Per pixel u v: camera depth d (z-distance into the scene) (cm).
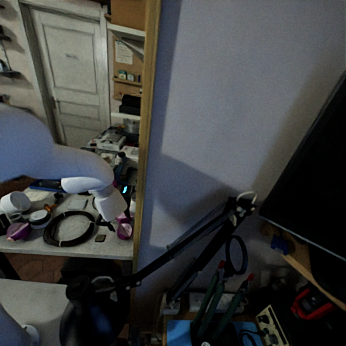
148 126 28.9
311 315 45.9
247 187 38.8
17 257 133.9
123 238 65.2
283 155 34.5
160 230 46.1
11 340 32.8
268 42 24.1
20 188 204.4
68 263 110.2
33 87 207.5
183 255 53.2
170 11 22.0
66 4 167.3
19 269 126.6
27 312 46.0
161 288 65.4
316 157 28.1
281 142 32.9
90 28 186.5
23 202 73.9
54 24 183.8
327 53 25.2
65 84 216.2
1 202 64.7
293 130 31.6
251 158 34.6
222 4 21.8
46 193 84.5
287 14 22.6
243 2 21.7
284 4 22.0
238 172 36.4
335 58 25.5
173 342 52.5
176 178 36.6
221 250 52.4
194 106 28.5
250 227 46.8
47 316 46.0
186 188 38.3
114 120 232.6
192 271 48.1
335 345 47.4
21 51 187.8
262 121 30.4
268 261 57.0
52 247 60.5
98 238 66.5
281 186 32.9
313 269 31.8
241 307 61.4
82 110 234.2
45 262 134.1
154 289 65.8
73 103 229.5
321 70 26.3
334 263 30.5
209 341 53.4
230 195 37.2
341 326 46.7
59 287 52.5
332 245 30.9
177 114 29.2
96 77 213.6
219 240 42.1
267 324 55.9
